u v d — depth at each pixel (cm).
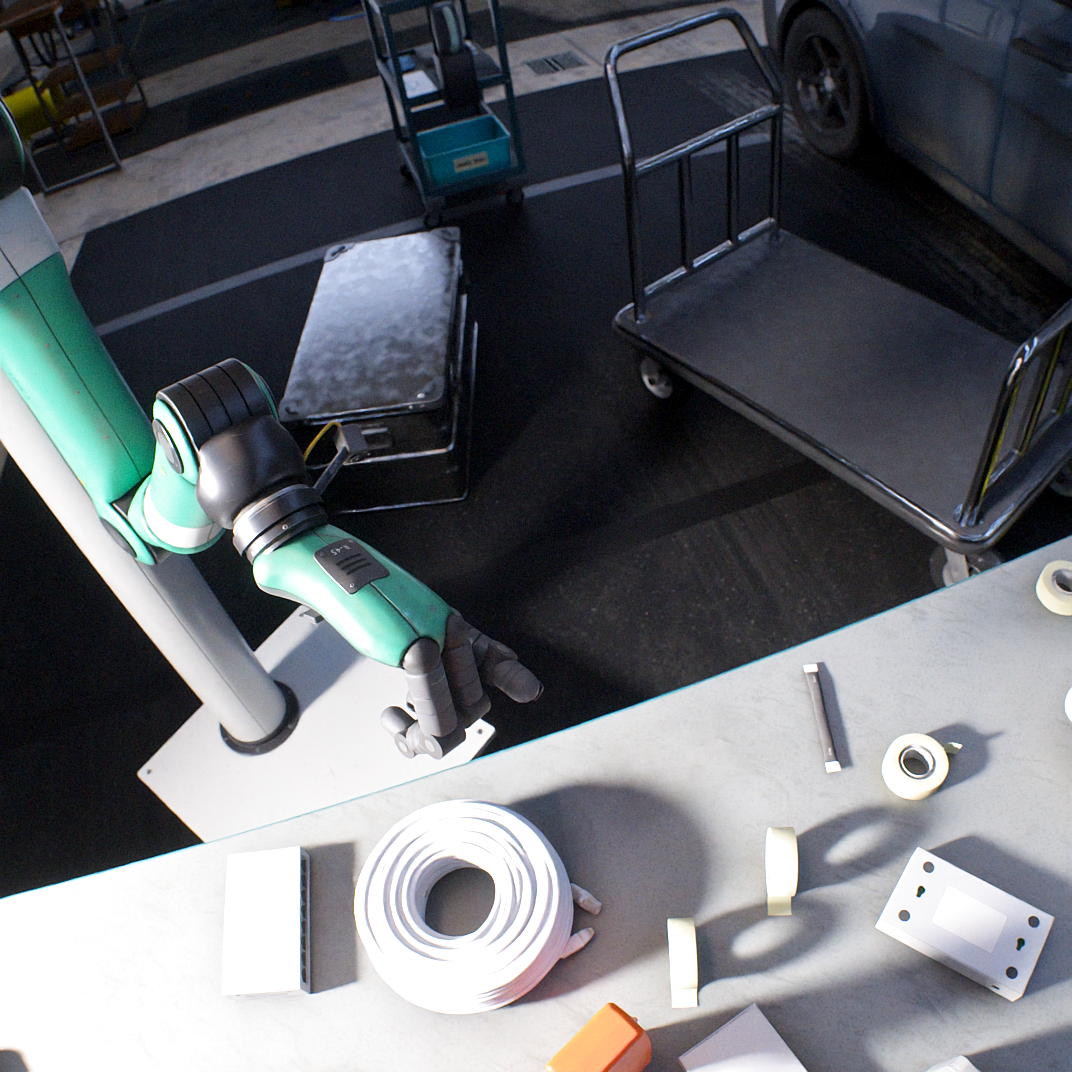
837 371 191.2
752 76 382.7
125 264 347.9
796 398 187.2
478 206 325.6
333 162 378.4
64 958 69.4
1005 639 76.9
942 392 182.3
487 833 67.3
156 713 193.0
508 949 60.8
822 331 201.3
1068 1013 54.9
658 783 73.7
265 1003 65.3
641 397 238.4
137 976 67.8
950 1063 47.6
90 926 71.3
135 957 69.0
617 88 174.2
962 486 164.3
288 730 149.2
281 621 205.5
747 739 75.0
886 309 203.9
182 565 118.6
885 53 251.9
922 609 80.7
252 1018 64.6
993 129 219.9
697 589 193.9
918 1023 57.0
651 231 295.5
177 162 420.0
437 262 235.2
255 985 64.1
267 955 65.7
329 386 205.1
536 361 255.5
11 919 72.3
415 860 66.7
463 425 228.0
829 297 209.8
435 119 336.8
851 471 172.8
